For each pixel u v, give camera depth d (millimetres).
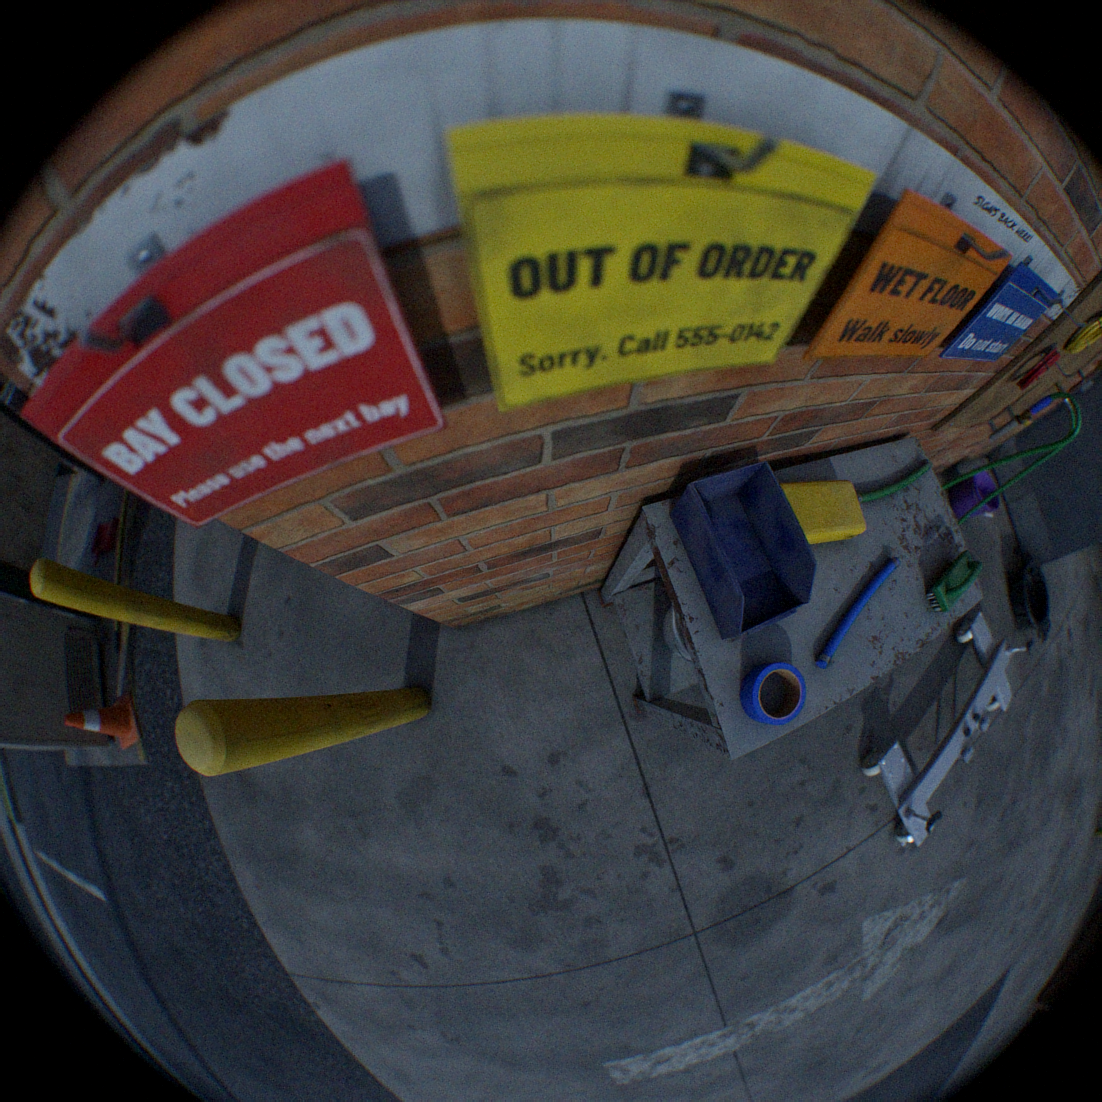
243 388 167
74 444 109
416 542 572
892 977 851
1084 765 1084
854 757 1277
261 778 1180
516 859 1168
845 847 1162
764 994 935
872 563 660
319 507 389
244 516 341
